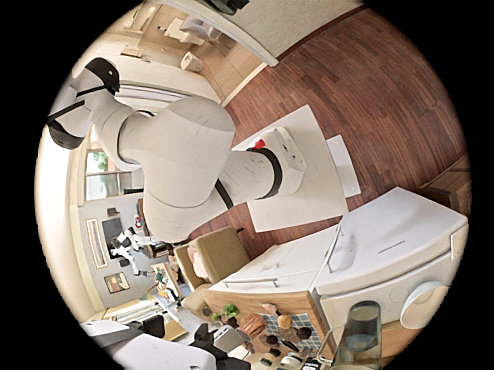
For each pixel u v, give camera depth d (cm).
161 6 84.8
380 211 56.4
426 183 55.0
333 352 28.6
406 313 14.5
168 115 13.0
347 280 29.6
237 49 141.0
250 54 131.1
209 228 205.1
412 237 22.9
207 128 13.9
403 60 43.3
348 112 88.5
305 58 97.2
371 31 48.9
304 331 31.7
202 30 103.7
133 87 80.1
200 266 139.5
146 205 18.9
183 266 153.0
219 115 14.9
